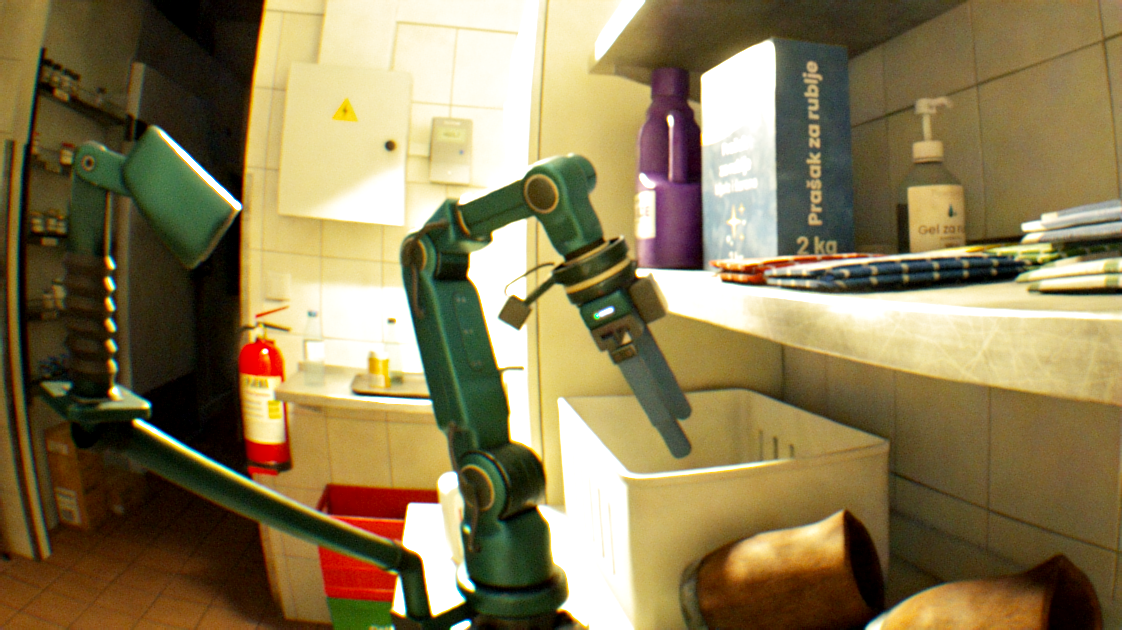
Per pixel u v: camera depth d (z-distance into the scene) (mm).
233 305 4167
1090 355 214
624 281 569
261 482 1608
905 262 442
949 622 436
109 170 274
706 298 560
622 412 1062
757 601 540
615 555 688
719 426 1123
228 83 4176
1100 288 267
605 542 730
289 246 1859
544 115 1186
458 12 2261
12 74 1482
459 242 634
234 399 3904
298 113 1870
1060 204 705
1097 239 278
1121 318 205
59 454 1471
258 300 1771
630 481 656
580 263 554
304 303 1837
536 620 523
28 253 1613
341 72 1955
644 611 616
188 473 286
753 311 472
